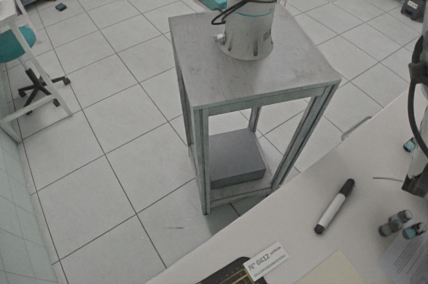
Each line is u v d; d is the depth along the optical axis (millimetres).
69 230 1276
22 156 1526
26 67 1582
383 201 467
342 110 1714
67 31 2287
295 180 496
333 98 1776
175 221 1306
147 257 1208
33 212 1302
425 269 393
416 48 190
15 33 1130
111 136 1606
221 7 1527
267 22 616
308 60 681
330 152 530
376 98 1779
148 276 1160
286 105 1740
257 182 1261
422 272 391
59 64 2015
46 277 1054
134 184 1422
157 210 1338
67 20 2400
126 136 1605
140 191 1398
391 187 483
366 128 565
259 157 1224
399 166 509
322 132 1612
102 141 1585
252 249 425
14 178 1289
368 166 510
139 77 1905
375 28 2300
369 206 463
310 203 469
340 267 404
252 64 671
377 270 399
